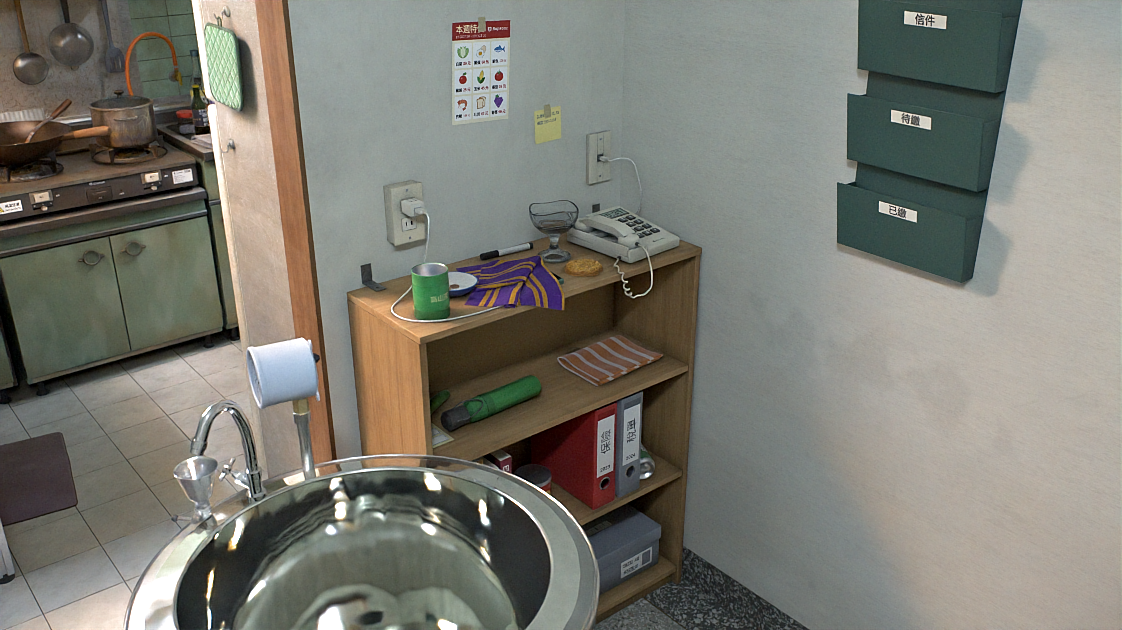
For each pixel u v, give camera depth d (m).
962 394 1.918
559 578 1.368
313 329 2.115
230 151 2.576
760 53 2.078
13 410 3.577
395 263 2.170
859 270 2.027
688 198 2.350
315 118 1.945
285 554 1.598
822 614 2.366
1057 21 1.604
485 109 2.188
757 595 2.525
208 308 3.921
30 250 3.441
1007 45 1.651
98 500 3.074
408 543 1.673
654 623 2.578
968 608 2.037
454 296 2.052
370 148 2.042
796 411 2.261
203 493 1.475
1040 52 1.637
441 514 1.637
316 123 1.949
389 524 1.657
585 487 2.411
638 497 2.746
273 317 2.648
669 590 2.695
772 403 2.313
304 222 2.007
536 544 1.492
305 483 1.578
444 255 2.246
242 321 2.848
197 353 3.990
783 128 2.082
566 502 2.441
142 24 3.929
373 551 1.674
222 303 3.977
